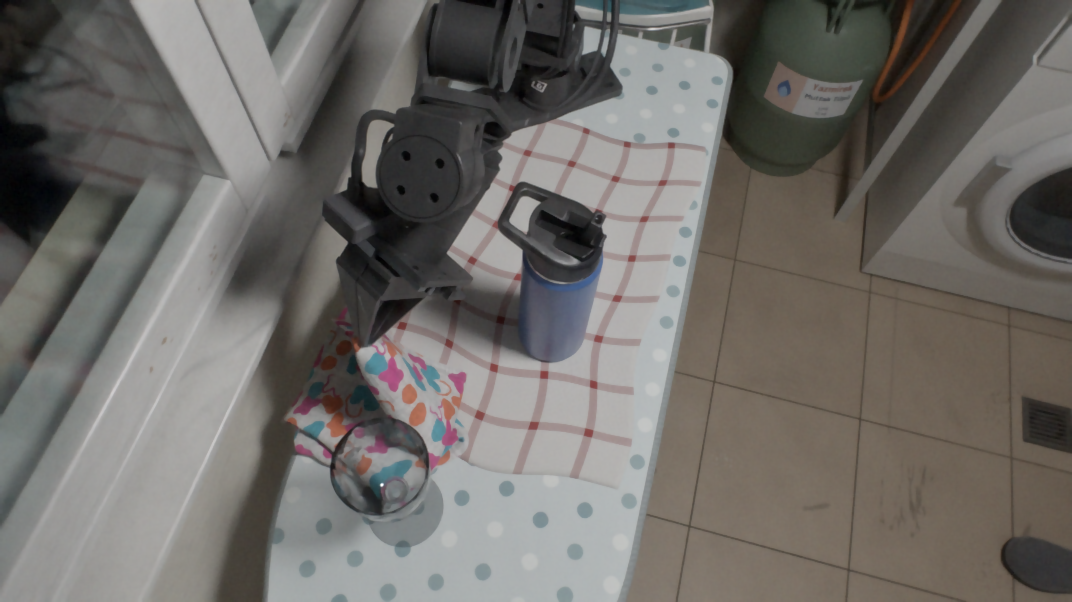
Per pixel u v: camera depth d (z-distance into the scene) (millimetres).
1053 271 1643
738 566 1589
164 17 528
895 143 1699
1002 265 1732
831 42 1642
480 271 885
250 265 728
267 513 946
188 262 633
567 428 804
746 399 1754
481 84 573
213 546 817
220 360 684
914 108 1600
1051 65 1256
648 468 788
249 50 644
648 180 950
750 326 1838
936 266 1803
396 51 855
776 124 1844
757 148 1942
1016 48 1345
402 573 735
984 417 1752
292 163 783
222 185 664
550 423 806
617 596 731
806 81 1700
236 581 902
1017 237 1597
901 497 1663
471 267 887
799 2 1664
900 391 1774
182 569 760
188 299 647
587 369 835
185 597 782
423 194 508
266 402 861
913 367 1802
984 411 1758
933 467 1695
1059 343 1842
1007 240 1598
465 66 559
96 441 570
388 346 714
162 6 524
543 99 964
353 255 606
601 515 765
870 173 1801
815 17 1641
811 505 1650
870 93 2017
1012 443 1726
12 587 519
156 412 633
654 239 911
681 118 997
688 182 950
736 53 2161
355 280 603
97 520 589
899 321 1856
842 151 2084
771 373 1785
